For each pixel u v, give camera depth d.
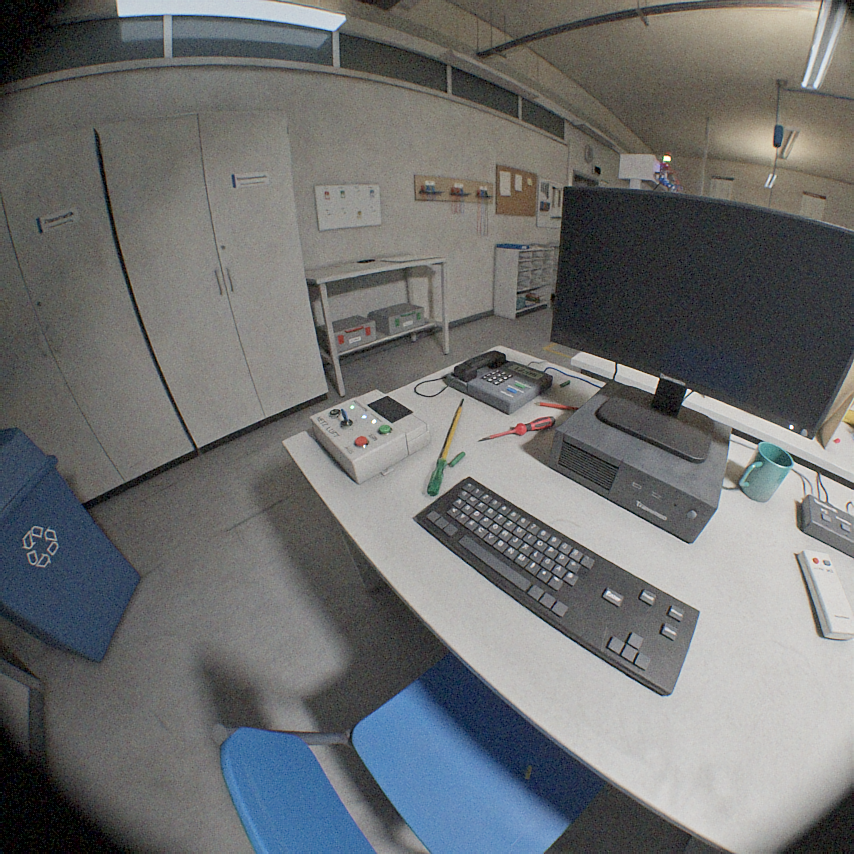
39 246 0.725
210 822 0.342
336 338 2.288
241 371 1.744
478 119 2.747
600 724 0.234
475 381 0.824
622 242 0.476
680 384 0.494
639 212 0.433
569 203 0.512
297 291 1.822
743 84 2.200
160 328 1.315
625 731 0.222
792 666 0.219
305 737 0.299
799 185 4.358
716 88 2.551
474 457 0.633
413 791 0.320
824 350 0.295
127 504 1.325
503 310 4.007
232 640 0.853
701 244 0.384
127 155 0.866
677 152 5.943
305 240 2.185
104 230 0.936
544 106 3.251
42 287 0.796
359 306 2.764
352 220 2.366
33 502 0.546
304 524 1.350
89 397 1.118
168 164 1.026
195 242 1.291
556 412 0.765
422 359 2.917
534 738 0.393
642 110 4.016
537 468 0.600
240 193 1.347
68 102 0.692
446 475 0.590
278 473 1.637
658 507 0.445
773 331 0.348
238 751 0.180
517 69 2.731
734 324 0.391
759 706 0.197
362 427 0.623
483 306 3.972
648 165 1.926
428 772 0.350
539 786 0.320
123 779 0.340
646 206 0.420
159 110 1.097
